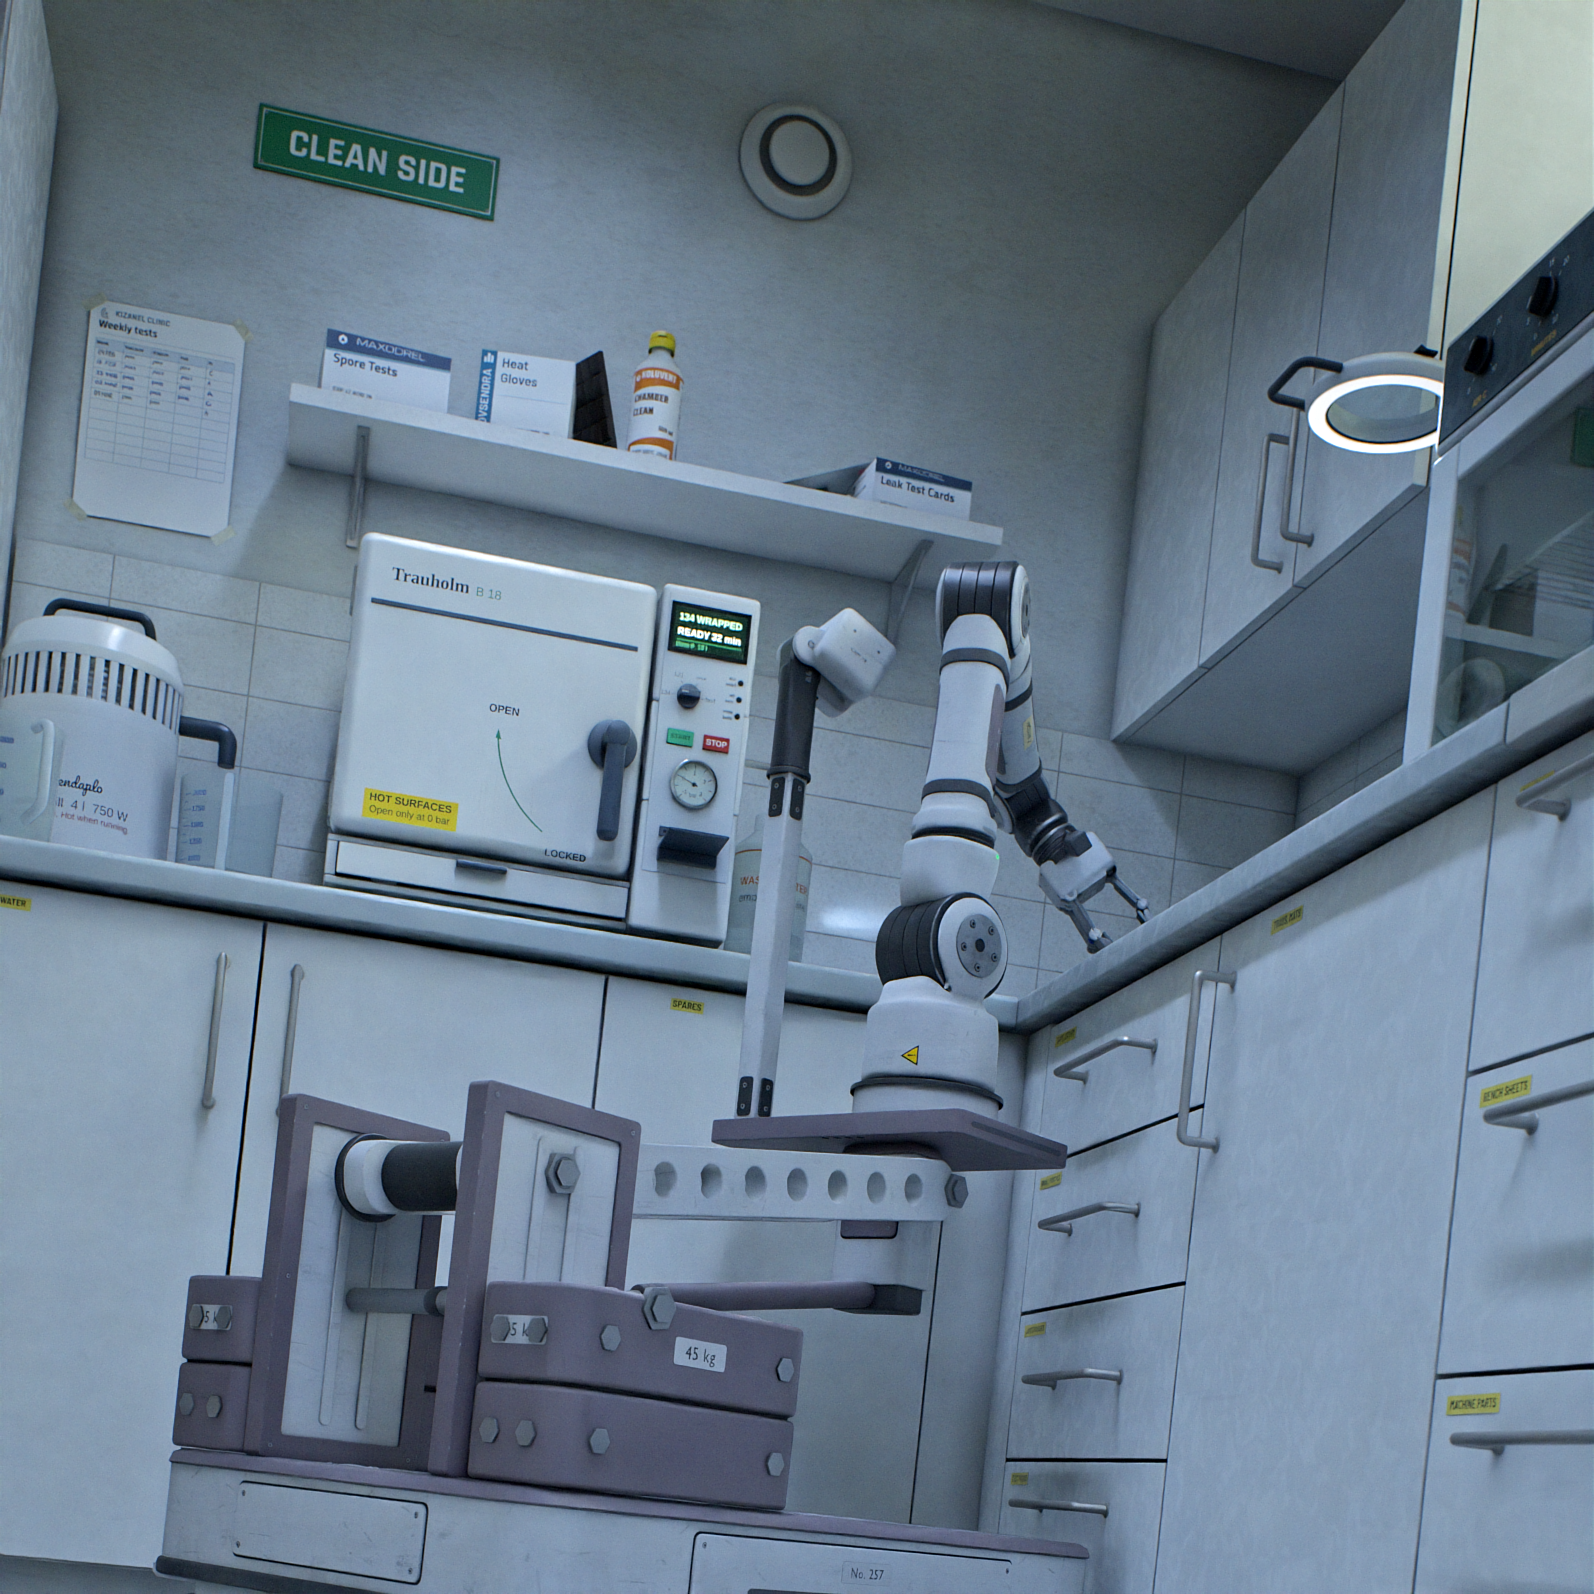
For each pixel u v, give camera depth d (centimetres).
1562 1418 150.8
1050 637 335.5
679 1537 179.0
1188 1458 211.9
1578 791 157.1
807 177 324.0
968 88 331.7
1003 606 241.3
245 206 310.6
